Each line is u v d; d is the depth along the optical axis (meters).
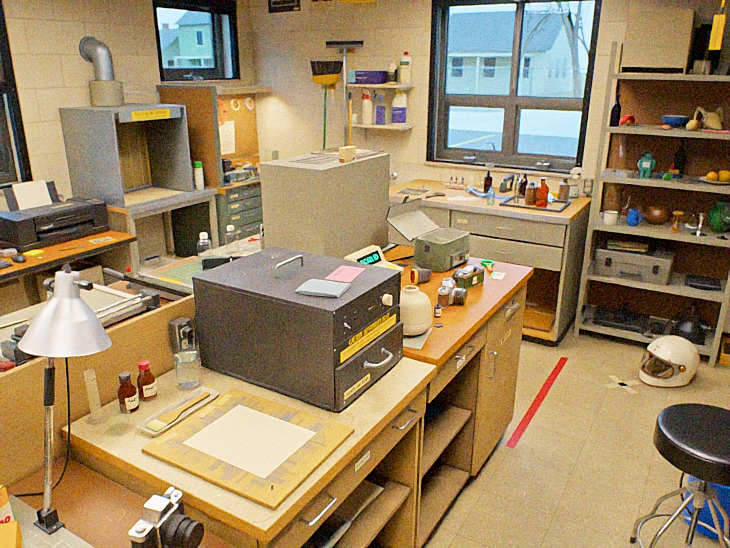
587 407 3.232
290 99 5.183
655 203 3.902
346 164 2.511
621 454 2.838
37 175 3.779
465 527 2.387
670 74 3.350
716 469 1.736
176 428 1.489
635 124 3.704
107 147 3.669
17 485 1.417
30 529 1.244
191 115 4.316
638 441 2.936
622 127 3.591
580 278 4.229
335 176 2.456
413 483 1.976
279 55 5.109
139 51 4.257
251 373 1.692
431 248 2.568
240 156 5.349
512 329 2.623
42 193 3.684
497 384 2.571
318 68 4.924
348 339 1.560
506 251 3.831
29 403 1.422
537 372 3.604
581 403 3.271
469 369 2.377
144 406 1.606
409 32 4.448
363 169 2.637
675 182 3.516
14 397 1.387
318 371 1.552
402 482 2.000
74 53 3.842
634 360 3.752
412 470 1.961
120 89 3.937
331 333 1.491
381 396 1.661
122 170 4.181
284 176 2.477
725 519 2.037
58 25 3.717
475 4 4.168
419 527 2.226
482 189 4.354
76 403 1.536
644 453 2.844
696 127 3.405
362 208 2.690
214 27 5.101
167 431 1.476
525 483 2.640
